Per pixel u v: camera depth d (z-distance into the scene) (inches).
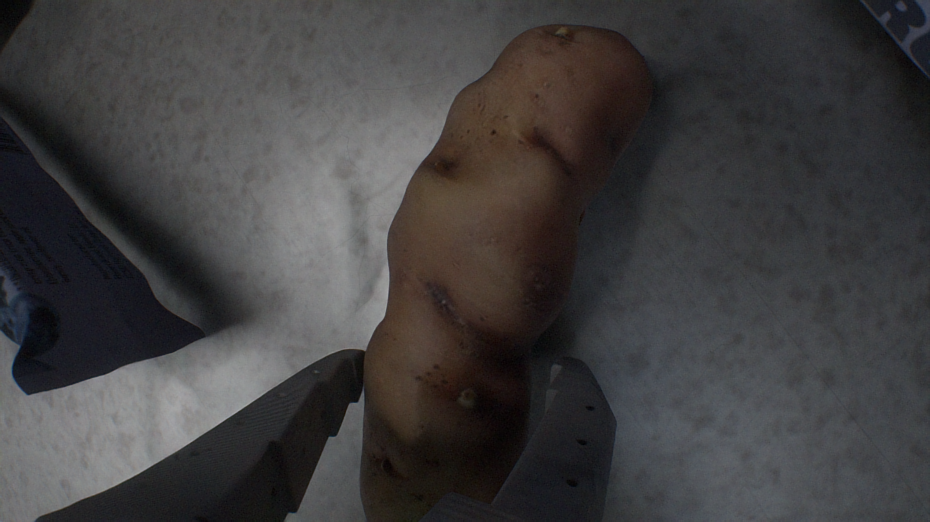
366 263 5.45
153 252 6.28
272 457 3.23
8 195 5.21
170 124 6.09
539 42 3.62
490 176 3.46
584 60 3.48
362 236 5.45
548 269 3.61
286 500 3.42
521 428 4.00
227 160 5.87
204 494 2.67
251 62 5.72
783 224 4.32
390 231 4.31
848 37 4.03
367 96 5.34
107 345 4.82
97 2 6.42
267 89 5.67
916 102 3.89
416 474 3.69
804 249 4.28
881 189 4.04
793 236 4.30
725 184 4.45
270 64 5.65
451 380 3.86
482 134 3.67
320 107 5.50
